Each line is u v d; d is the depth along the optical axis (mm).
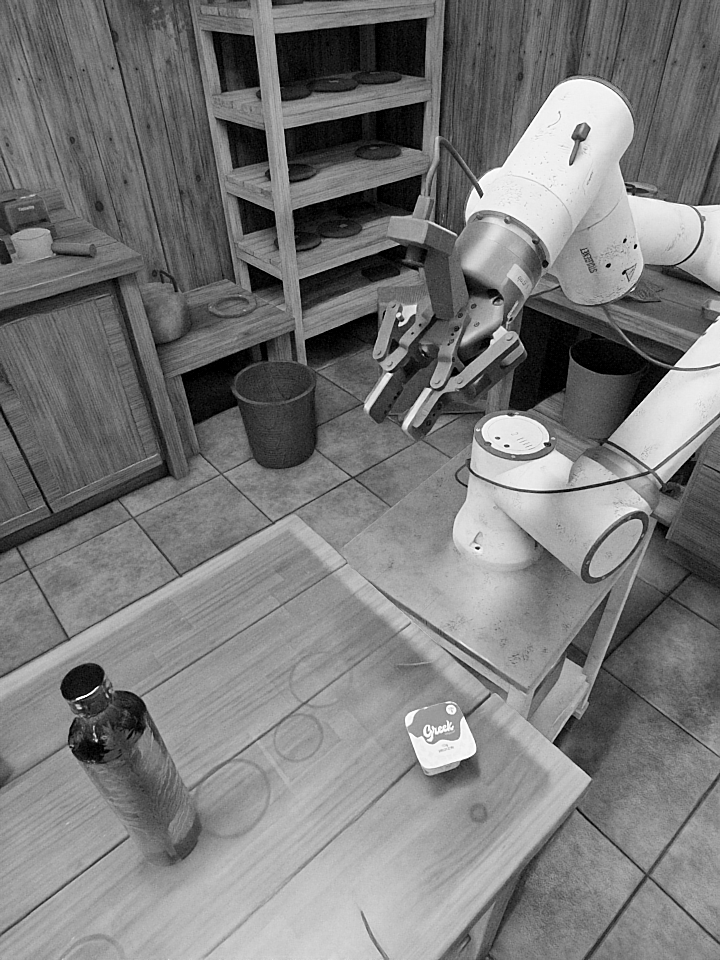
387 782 667
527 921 1187
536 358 2295
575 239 547
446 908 580
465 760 683
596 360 2107
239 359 2703
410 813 643
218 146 2253
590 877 1240
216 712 734
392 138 2714
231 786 668
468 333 479
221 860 614
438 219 2714
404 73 2514
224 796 661
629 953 1146
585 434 2069
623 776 1387
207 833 633
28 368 1687
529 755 687
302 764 684
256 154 2441
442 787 662
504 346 456
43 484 1876
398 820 638
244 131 2366
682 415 770
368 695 746
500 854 613
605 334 1669
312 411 2167
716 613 1716
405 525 1048
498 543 943
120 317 1806
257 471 2234
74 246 1684
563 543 789
